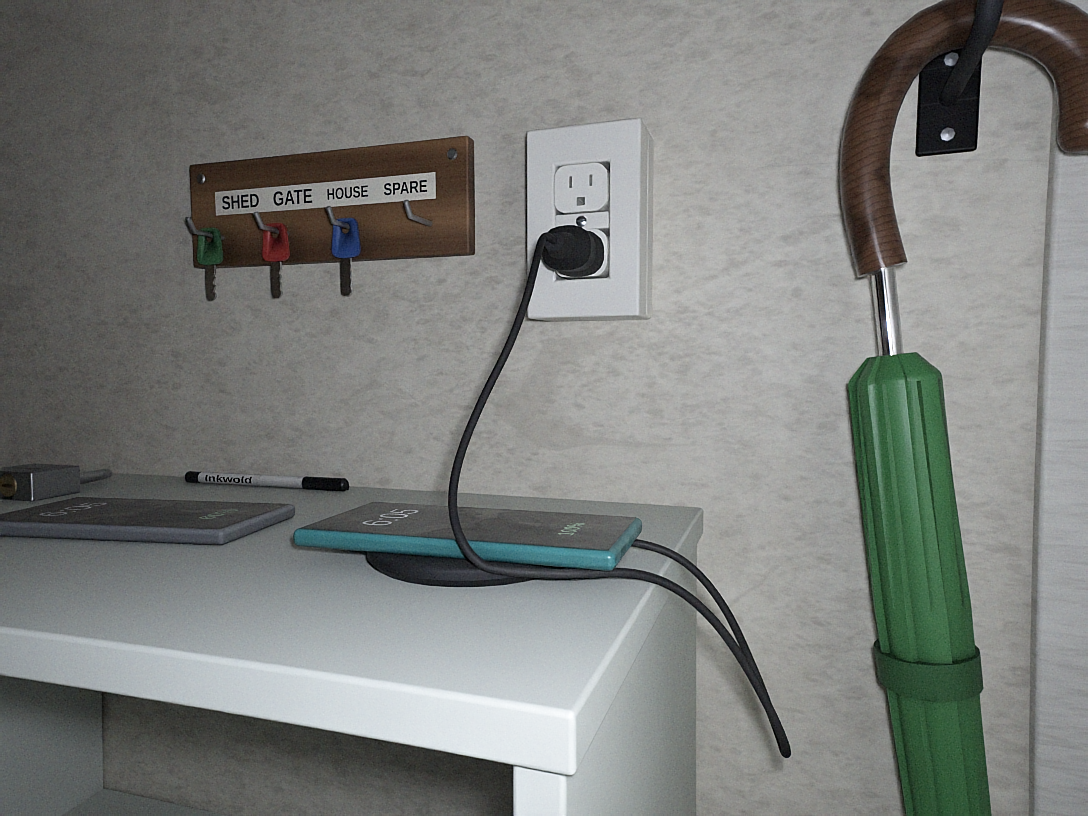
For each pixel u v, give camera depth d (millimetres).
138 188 622
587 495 508
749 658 354
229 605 290
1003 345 422
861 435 393
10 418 686
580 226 452
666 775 374
